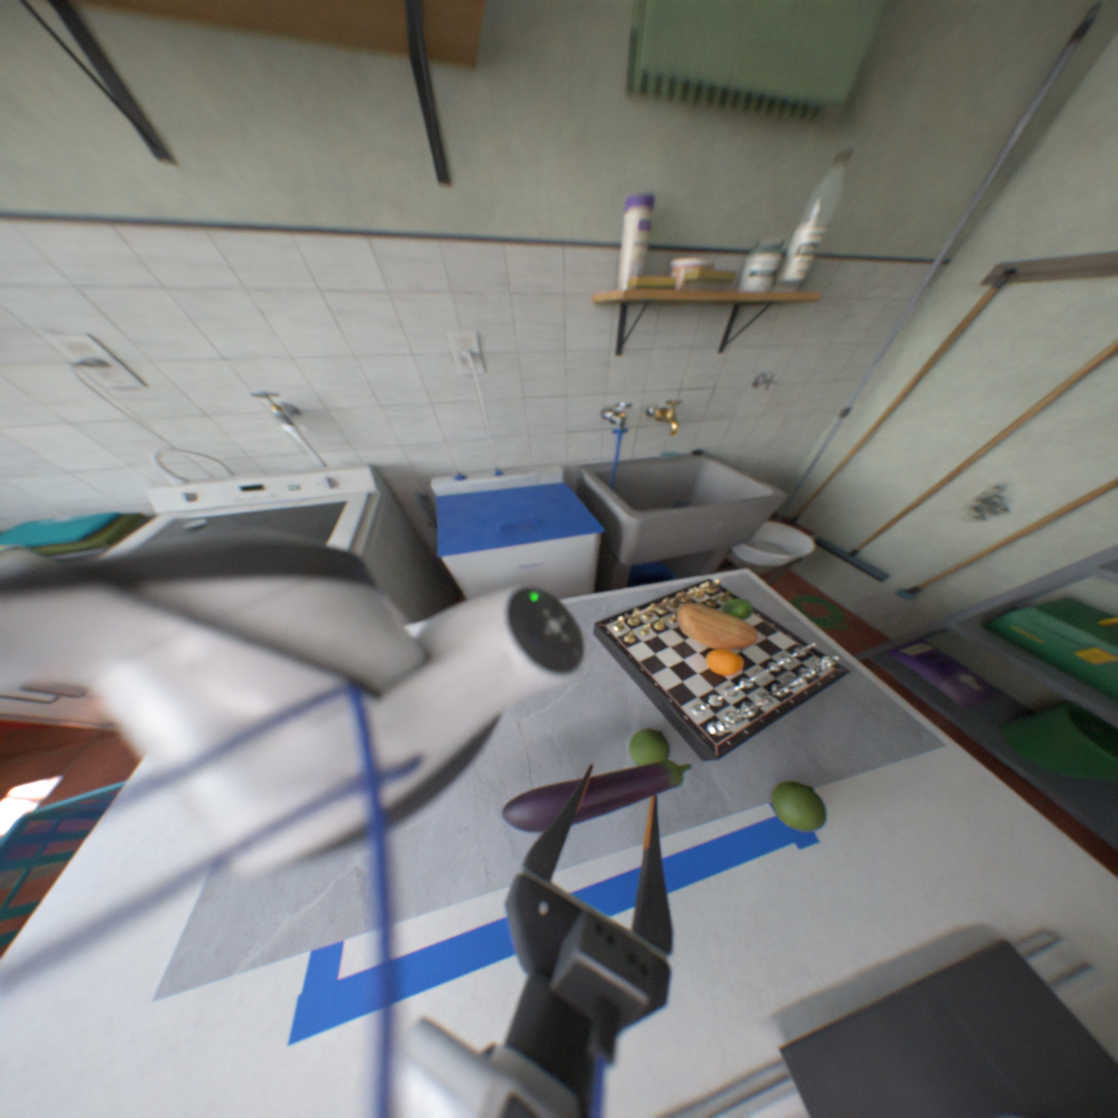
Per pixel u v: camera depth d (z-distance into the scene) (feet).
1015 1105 0.850
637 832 1.382
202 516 2.800
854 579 5.205
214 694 0.319
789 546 4.758
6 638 0.249
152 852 1.338
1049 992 0.993
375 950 0.205
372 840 0.251
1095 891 1.238
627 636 1.984
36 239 1.854
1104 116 2.419
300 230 2.069
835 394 4.405
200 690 0.317
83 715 3.326
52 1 1.379
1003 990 0.996
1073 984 1.014
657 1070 0.945
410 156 1.952
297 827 0.316
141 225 1.902
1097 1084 0.873
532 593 0.575
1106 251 2.558
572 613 2.420
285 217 2.017
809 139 2.334
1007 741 3.406
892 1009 0.969
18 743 3.755
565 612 0.626
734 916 1.189
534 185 2.174
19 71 1.488
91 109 1.599
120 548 2.382
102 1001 1.044
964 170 2.723
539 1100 0.477
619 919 1.184
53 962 0.164
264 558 0.381
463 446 3.606
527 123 1.964
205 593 0.338
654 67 1.749
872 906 1.208
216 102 1.665
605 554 4.385
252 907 1.208
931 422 3.805
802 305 3.299
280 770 0.320
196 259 2.061
